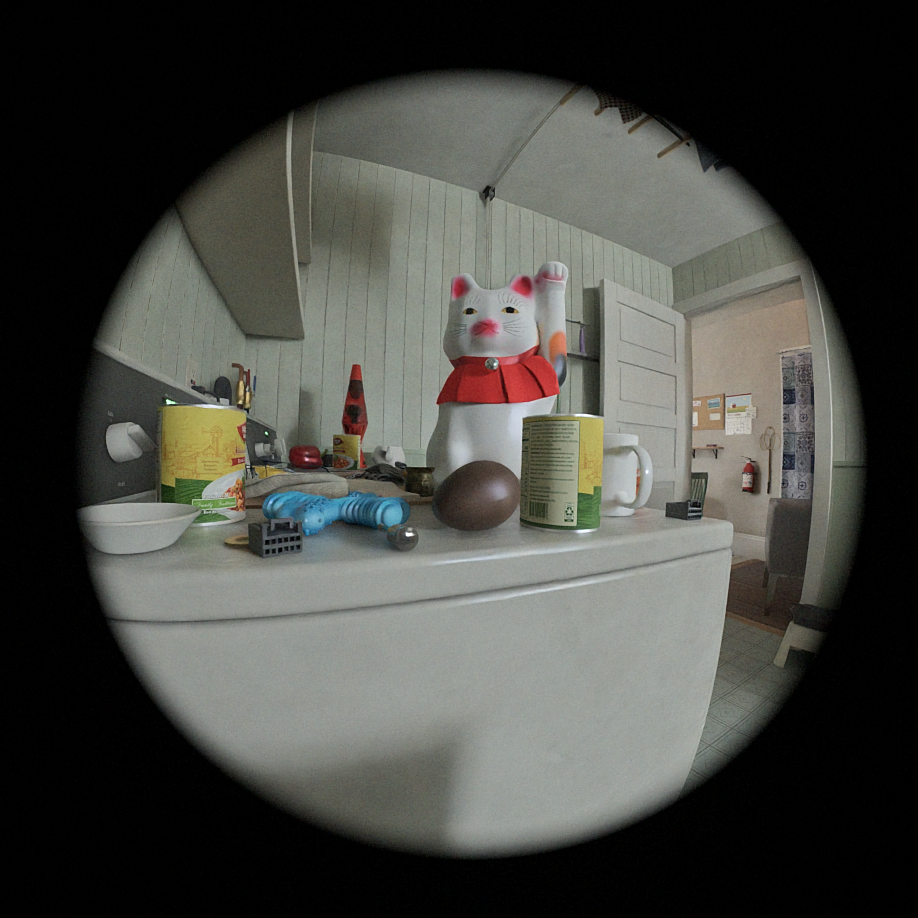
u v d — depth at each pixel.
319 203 1.420
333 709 0.191
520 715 0.245
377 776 0.202
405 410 1.611
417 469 0.477
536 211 1.865
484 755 0.234
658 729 0.314
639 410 2.041
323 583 0.189
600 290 1.904
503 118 1.244
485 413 0.540
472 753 0.229
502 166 1.534
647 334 2.081
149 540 0.178
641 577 0.289
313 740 0.187
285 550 0.207
